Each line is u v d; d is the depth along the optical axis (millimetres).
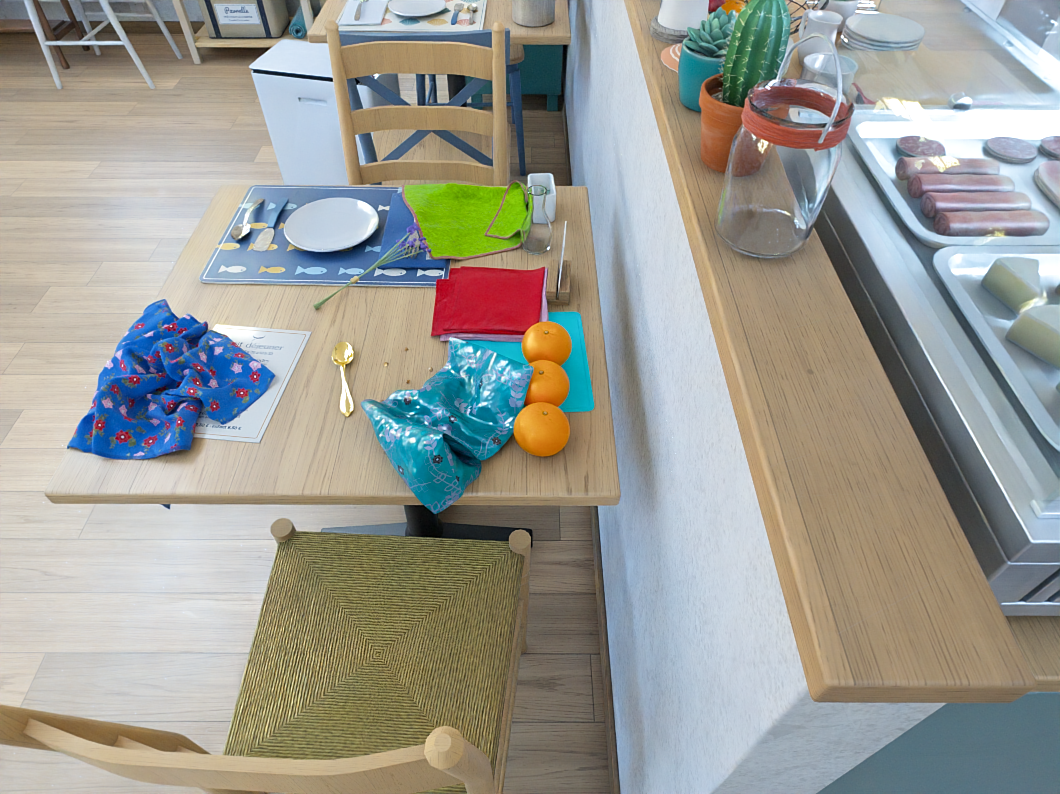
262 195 1236
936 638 377
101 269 2283
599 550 1512
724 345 549
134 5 3564
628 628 1108
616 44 1287
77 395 1899
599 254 1575
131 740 622
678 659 745
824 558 410
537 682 1379
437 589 1036
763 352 530
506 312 1013
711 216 656
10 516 1635
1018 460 487
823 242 757
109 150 2821
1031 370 563
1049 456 505
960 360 556
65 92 3184
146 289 2213
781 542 425
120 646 1424
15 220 2474
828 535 420
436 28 1783
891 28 1440
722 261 608
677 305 757
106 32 3664
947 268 626
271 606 1017
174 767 491
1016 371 537
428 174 1567
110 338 2056
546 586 1520
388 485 815
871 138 827
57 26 3315
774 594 458
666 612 810
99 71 3342
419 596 1029
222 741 1301
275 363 951
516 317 1006
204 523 1624
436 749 459
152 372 931
